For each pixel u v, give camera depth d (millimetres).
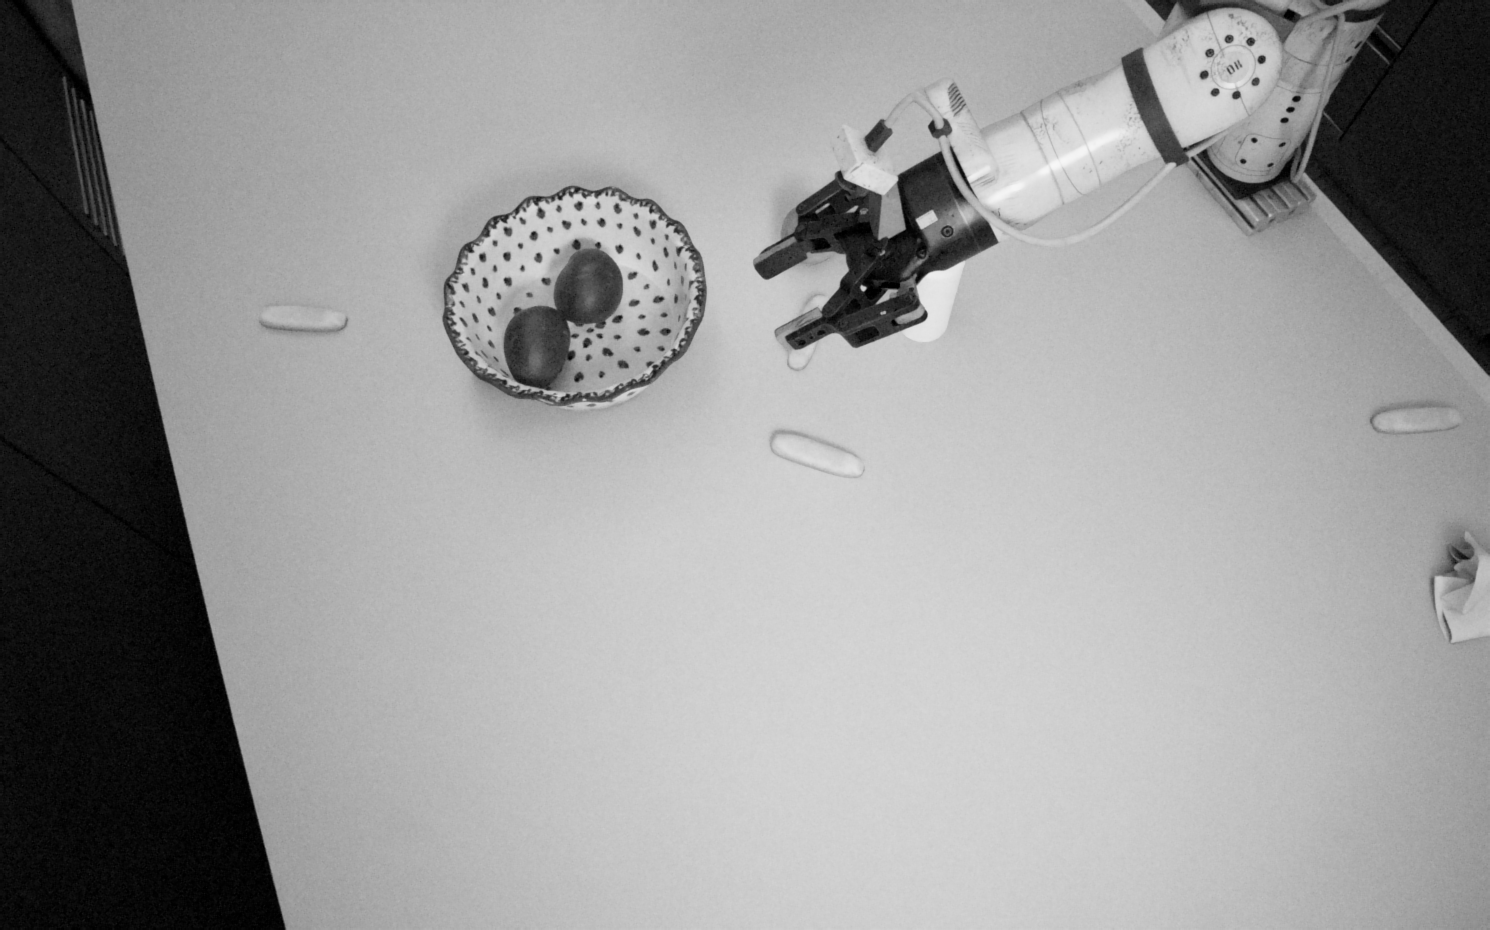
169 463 1472
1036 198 648
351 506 990
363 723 896
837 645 932
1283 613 948
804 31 1289
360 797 868
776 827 861
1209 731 899
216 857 1137
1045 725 901
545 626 938
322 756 883
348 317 1089
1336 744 894
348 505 991
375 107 1227
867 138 625
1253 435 1033
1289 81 1009
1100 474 1012
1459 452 1026
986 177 605
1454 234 1831
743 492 1000
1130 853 853
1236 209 1149
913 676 920
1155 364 1070
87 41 1279
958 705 908
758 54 1270
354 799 867
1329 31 941
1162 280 1119
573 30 1288
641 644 931
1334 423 1040
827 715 904
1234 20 583
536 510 990
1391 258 2041
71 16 1634
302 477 1004
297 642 929
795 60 1266
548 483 1003
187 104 1229
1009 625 942
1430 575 966
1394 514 995
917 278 686
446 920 825
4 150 1323
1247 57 582
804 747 891
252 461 1011
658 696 910
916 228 662
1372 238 2064
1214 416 1043
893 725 900
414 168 1183
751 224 1149
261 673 915
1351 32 937
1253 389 1057
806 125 1217
